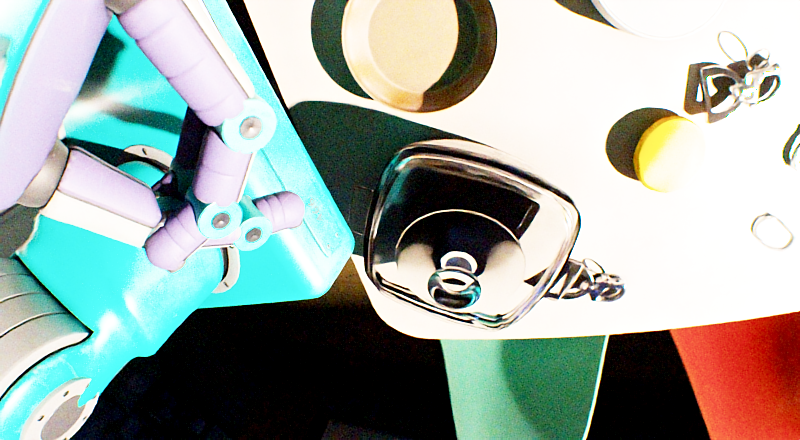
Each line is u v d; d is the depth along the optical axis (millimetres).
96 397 158
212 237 90
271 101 230
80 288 154
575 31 243
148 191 82
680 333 539
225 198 85
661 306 344
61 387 125
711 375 469
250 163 86
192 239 86
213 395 3779
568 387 626
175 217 85
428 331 513
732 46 187
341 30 315
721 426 397
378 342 1819
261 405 2275
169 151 210
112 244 166
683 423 1287
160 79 179
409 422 1829
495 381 723
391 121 352
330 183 424
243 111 74
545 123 296
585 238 341
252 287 259
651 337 1182
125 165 209
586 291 361
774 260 252
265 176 211
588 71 256
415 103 319
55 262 155
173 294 195
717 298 306
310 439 2073
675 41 210
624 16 200
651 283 335
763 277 267
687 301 326
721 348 502
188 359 3316
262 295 260
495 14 241
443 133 340
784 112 187
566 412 590
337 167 408
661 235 303
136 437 3698
